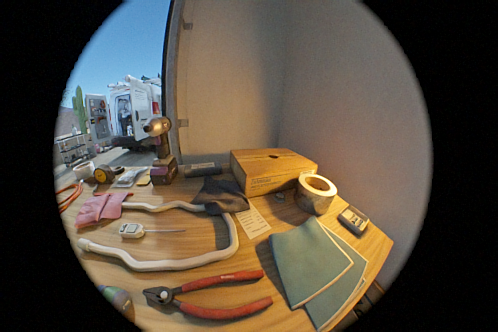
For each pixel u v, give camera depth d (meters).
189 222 0.217
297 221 0.235
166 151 0.346
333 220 0.224
